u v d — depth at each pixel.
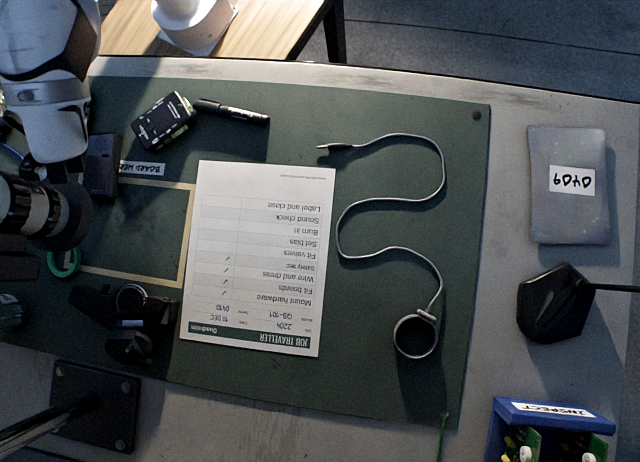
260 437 0.577
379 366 0.568
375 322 0.574
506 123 0.585
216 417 0.586
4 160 0.658
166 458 0.587
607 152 0.566
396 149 0.593
